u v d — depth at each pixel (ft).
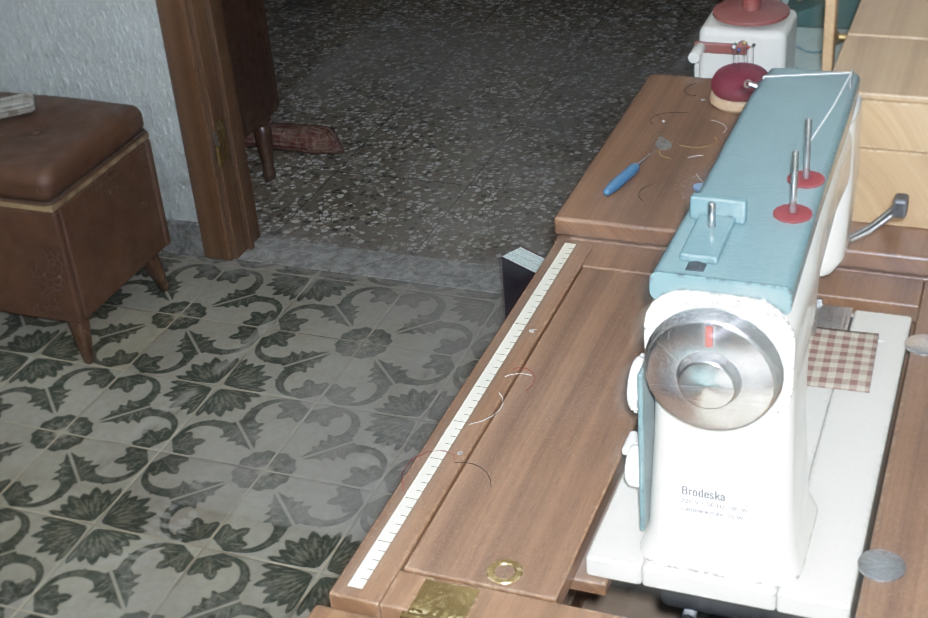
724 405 2.794
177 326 9.098
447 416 3.754
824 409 3.657
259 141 10.644
